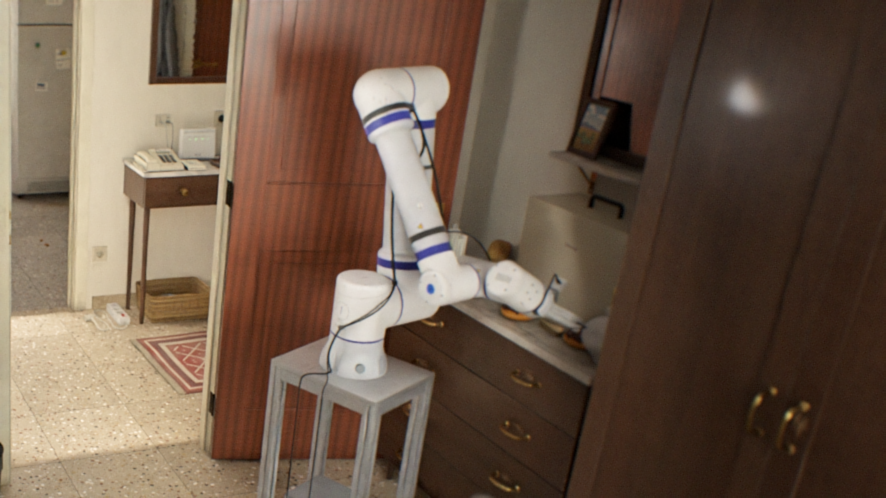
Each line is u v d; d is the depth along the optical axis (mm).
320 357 3161
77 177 5183
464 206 4019
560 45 3470
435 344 3506
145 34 5027
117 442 4152
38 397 4497
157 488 3840
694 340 2366
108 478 3893
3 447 3572
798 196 2098
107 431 4234
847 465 2052
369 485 3061
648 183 2439
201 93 5235
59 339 5091
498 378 3215
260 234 3702
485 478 3319
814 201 2059
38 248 6384
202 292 5479
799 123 2082
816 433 2107
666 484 2478
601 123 3258
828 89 2020
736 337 2262
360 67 3502
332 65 3494
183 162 5089
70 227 5315
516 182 3731
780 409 2169
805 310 2097
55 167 7311
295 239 3717
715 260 2295
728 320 2277
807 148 2071
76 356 4911
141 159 5028
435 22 3467
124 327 5263
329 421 3468
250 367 3912
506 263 2765
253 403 3971
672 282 2409
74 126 5121
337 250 3744
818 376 2084
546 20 3520
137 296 5461
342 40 3464
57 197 7473
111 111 5117
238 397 3945
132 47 5030
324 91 3526
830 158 2020
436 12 3454
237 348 3866
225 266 3791
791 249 2123
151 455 4065
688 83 2310
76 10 4911
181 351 4995
